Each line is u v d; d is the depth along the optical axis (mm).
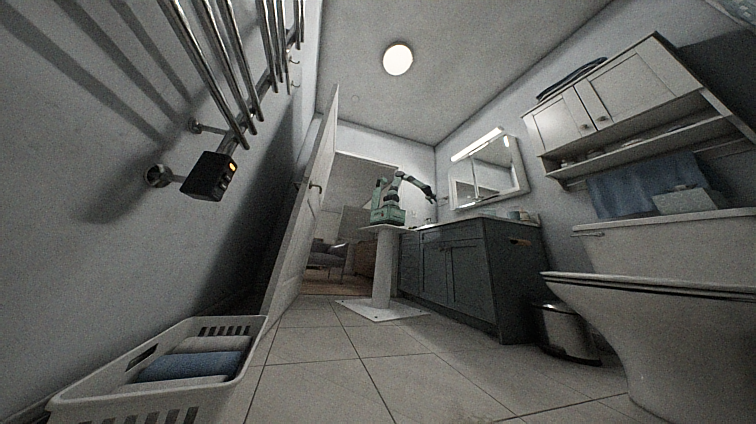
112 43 252
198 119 433
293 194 1825
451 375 573
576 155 1142
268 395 434
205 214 575
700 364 420
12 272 218
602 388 570
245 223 942
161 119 350
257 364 549
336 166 3623
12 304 225
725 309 381
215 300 826
